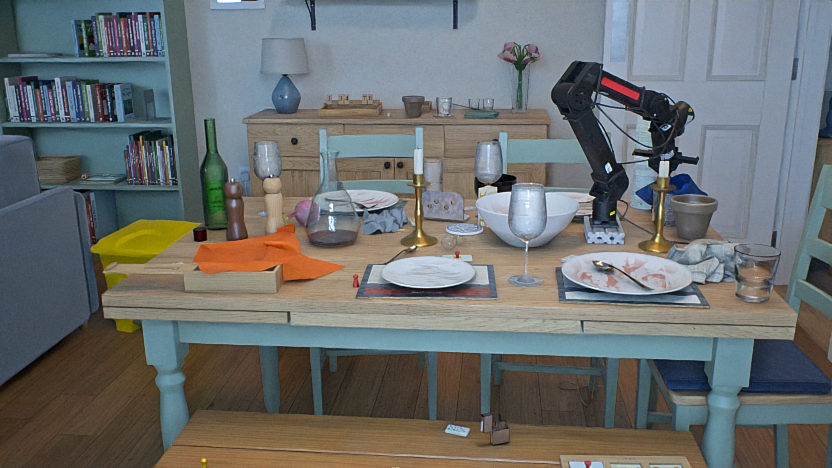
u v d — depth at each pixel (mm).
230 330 1696
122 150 4391
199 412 1747
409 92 4164
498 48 4049
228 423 1698
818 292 1964
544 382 2846
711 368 1594
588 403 2690
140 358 3089
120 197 4474
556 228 1844
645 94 1905
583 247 1896
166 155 4145
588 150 1902
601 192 1994
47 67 4302
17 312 2796
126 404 2725
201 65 4245
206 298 1593
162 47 4002
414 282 1633
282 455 1572
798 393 1787
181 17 4107
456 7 4009
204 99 4297
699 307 1499
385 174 3866
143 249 3164
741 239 3719
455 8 4011
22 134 4345
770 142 3575
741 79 3517
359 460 1551
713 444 1632
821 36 3469
